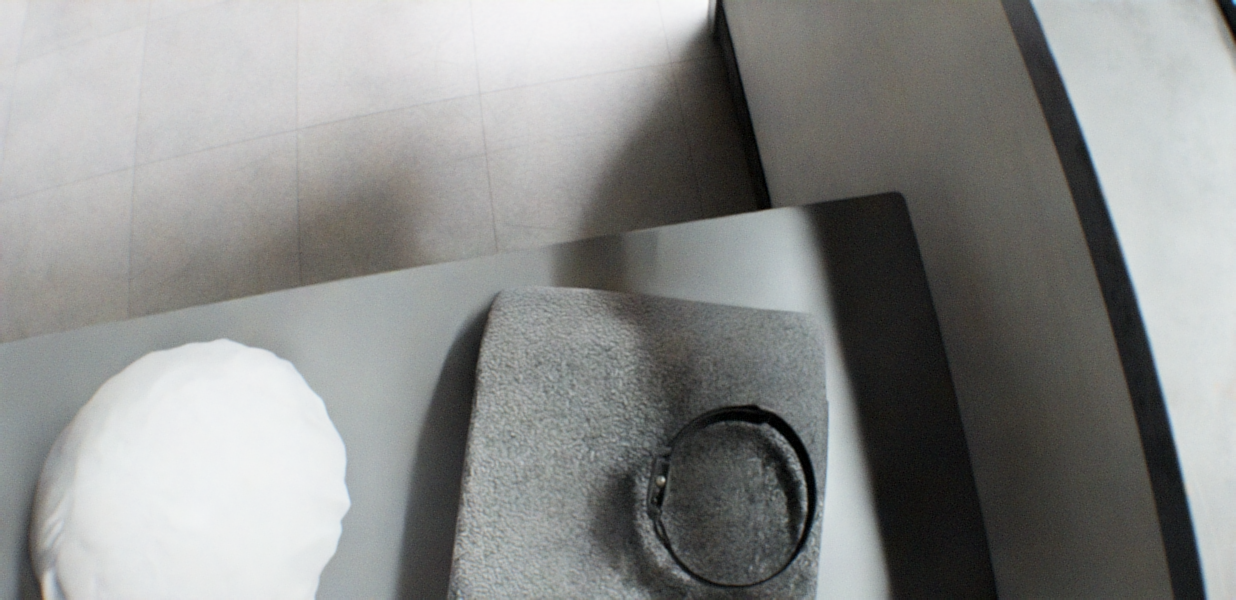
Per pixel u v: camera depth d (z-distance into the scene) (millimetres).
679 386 621
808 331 643
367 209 1549
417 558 650
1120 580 482
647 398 620
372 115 1603
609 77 1608
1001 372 634
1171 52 432
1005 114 558
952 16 609
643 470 609
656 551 589
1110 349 472
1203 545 359
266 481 580
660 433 615
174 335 706
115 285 1526
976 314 667
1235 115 421
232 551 561
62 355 704
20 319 1514
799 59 1077
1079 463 526
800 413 613
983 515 705
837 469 659
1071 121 426
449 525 656
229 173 1582
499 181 1555
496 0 1666
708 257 710
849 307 695
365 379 690
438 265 715
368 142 1587
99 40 1691
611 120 1582
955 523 644
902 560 638
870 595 632
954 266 698
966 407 716
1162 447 383
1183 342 386
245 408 596
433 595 642
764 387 620
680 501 602
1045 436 572
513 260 714
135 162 1599
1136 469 456
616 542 592
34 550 573
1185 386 380
